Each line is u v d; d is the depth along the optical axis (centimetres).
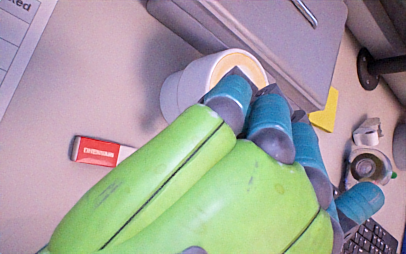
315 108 42.5
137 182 9.2
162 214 9.3
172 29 36.2
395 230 76.4
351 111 63.4
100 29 31.7
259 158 10.0
